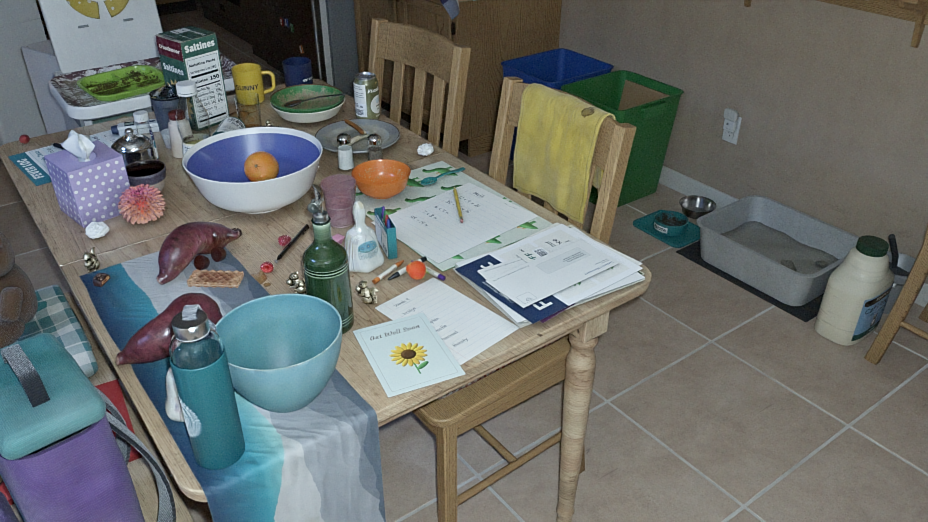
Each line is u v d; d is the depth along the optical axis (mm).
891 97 2523
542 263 1440
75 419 998
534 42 3609
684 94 3200
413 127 2207
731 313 2614
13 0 3422
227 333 1126
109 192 1590
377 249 1443
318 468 1095
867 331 2470
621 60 3421
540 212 1645
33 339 1119
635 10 3268
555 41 3686
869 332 2491
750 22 2850
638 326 2549
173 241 1398
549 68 3633
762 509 1911
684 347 2456
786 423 2168
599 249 1492
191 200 1684
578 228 1588
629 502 1928
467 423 1603
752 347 2458
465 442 2099
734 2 2877
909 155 2535
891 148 2576
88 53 2489
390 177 1744
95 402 1015
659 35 3208
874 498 1942
